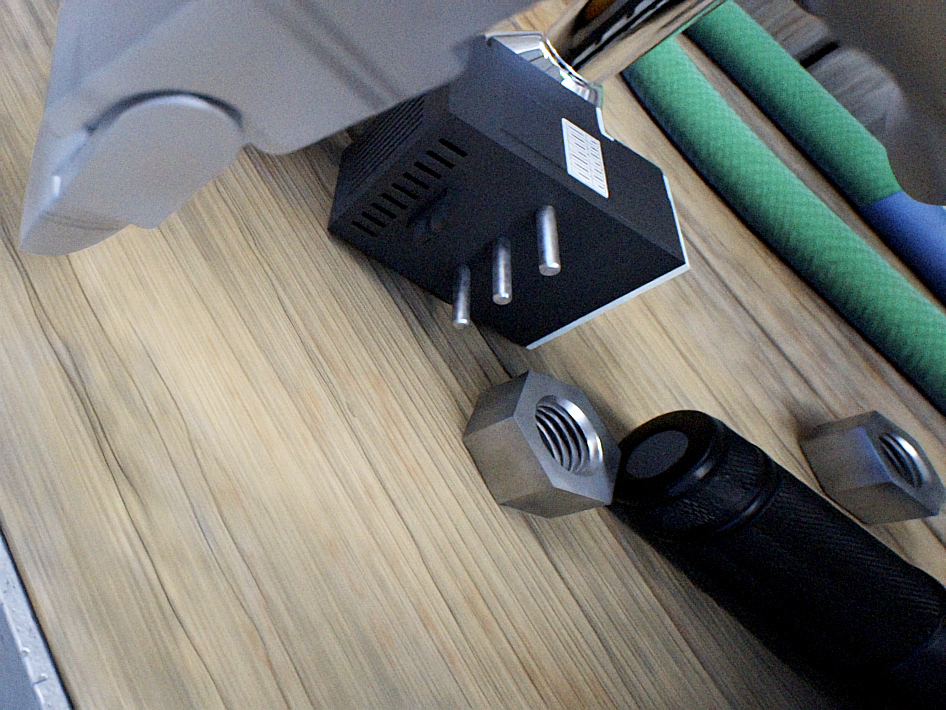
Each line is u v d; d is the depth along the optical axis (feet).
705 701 0.515
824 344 0.870
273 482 0.459
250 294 0.531
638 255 0.517
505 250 0.533
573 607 0.509
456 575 0.481
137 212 0.281
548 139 0.515
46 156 0.290
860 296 0.890
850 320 0.922
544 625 0.491
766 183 0.911
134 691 0.365
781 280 0.911
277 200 0.595
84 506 0.403
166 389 0.461
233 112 0.217
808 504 0.503
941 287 1.077
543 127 0.521
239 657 0.395
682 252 0.516
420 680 0.432
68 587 0.377
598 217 0.503
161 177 0.252
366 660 0.424
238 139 0.225
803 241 0.904
